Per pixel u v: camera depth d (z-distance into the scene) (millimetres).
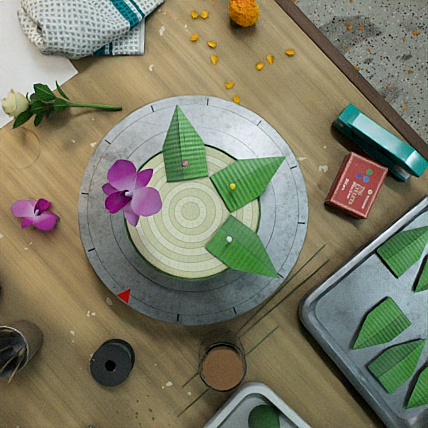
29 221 534
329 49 578
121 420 549
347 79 575
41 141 569
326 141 571
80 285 559
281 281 494
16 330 491
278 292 559
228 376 470
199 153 456
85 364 553
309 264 561
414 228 563
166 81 574
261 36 578
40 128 570
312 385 553
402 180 561
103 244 496
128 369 524
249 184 453
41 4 520
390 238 558
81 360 553
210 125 504
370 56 1457
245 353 555
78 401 550
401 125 572
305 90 574
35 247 561
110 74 575
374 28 1462
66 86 573
